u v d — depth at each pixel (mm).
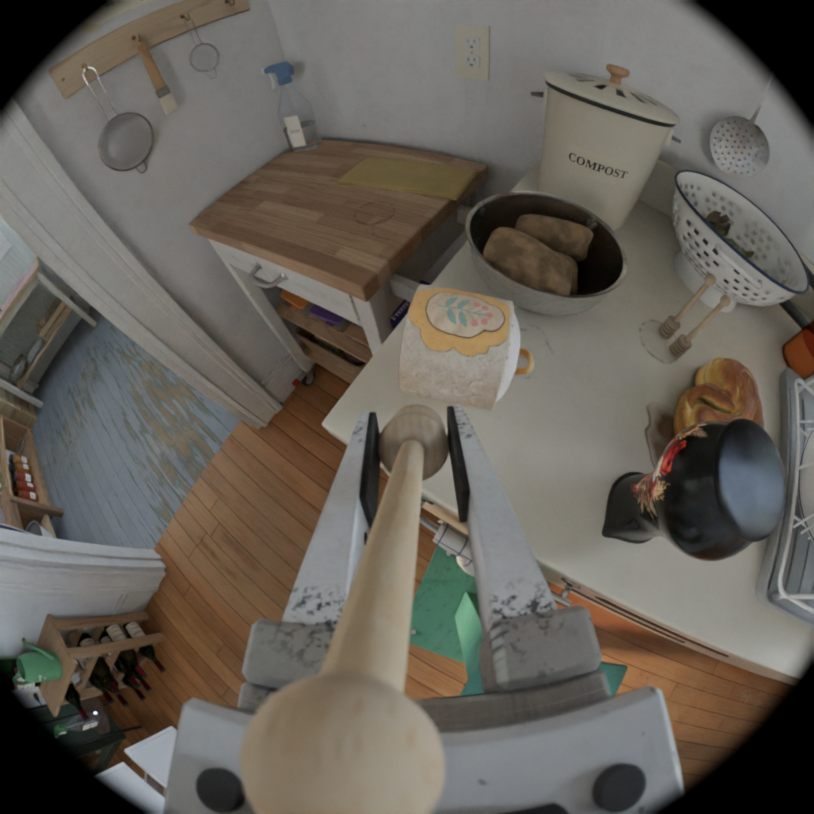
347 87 570
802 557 164
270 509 1183
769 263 269
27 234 304
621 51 244
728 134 224
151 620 982
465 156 613
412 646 920
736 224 304
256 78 523
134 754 412
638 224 411
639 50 224
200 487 1247
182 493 1241
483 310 235
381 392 327
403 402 320
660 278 358
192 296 769
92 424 1478
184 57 352
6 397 1395
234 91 507
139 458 1340
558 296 271
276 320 1011
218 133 556
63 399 1622
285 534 1136
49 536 1010
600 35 239
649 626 552
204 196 636
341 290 480
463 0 286
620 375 305
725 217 275
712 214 282
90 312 2009
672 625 190
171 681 851
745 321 314
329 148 683
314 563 56
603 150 285
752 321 312
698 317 325
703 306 332
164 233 599
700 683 618
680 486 142
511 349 234
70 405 1582
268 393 1239
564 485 268
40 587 493
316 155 672
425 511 1128
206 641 949
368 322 565
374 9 354
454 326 233
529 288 272
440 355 237
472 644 564
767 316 312
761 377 275
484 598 52
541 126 454
